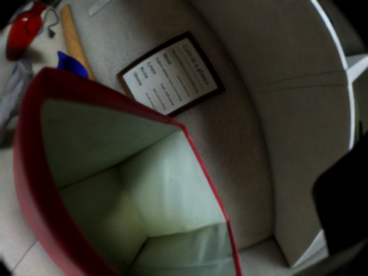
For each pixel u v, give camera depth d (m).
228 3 0.133
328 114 0.092
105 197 0.237
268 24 0.104
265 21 0.104
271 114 0.270
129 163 0.303
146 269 0.181
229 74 0.323
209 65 0.307
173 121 0.158
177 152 0.278
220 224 0.260
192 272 0.149
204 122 0.378
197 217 0.286
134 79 0.340
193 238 0.252
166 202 0.295
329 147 0.106
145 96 0.357
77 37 0.265
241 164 0.414
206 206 0.279
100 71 0.338
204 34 0.283
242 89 0.334
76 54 0.285
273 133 0.301
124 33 0.289
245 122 0.366
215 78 0.319
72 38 0.256
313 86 0.101
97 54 0.315
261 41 0.151
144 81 0.341
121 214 0.263
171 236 0.291
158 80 0.339
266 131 0.341
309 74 0.097
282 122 0.235
